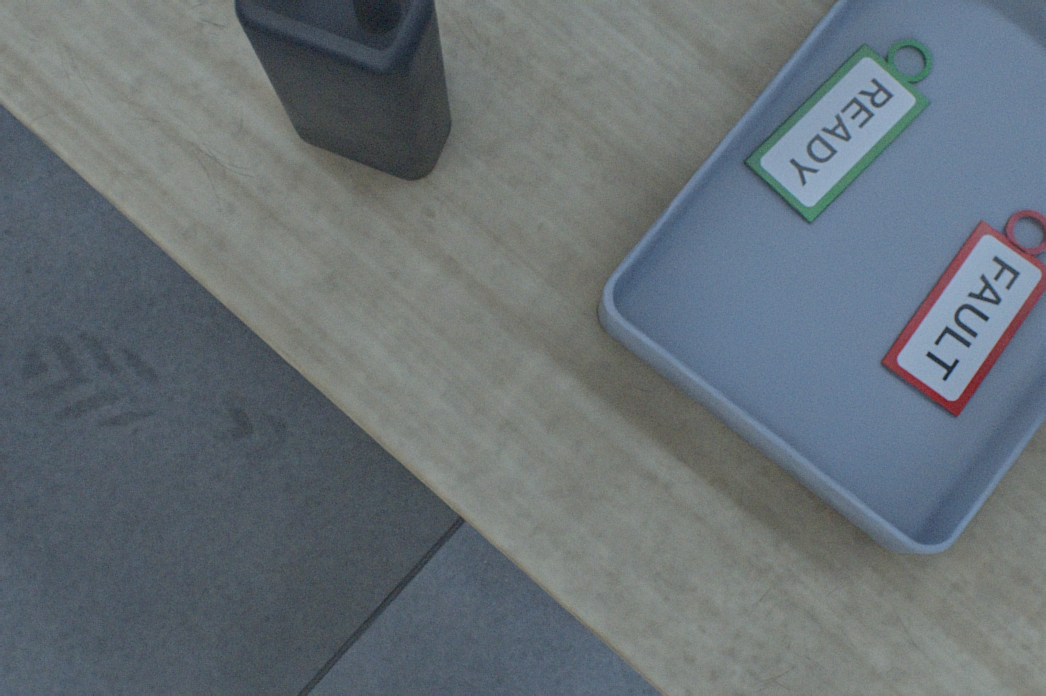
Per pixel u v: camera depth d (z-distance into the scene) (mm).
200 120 464
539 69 467
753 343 448
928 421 443
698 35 470
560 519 440
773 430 442
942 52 466
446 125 444
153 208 458
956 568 438
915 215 456
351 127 413
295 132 463
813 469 408
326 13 349
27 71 467
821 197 454
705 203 456
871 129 458
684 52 469
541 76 467
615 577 437
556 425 445
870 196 457
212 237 456
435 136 432
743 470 443
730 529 440
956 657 432
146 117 464
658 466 443
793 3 472
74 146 462
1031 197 457
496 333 451
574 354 450
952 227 455
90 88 466
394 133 402
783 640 433
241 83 466
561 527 440
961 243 454
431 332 451
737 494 442
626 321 416
